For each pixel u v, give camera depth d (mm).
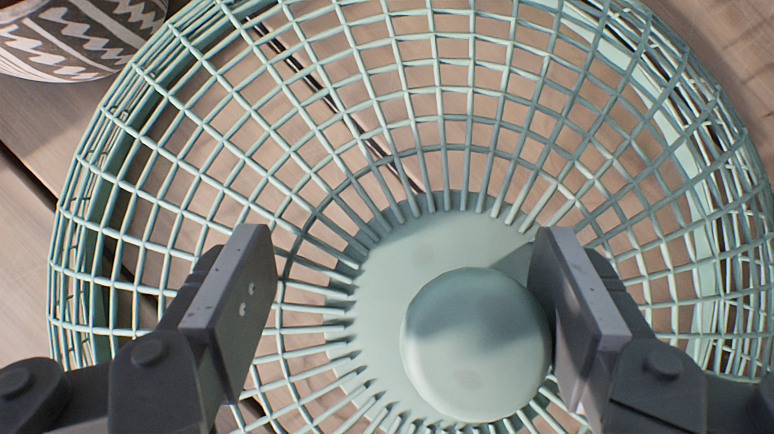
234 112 256
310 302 256
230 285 91
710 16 270
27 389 69
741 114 270
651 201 266
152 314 252
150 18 228
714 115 269
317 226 257
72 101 252
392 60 261
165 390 69
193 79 256
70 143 252
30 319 249
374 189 259
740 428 68
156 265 253
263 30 274
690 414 64
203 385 80
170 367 72
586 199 265
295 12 259
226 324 86
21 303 249
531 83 264
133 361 72
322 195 258
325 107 259
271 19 258
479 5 264
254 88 257
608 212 265
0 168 250
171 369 72
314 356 256
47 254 250
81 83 253
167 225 254
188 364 73
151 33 236
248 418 253
